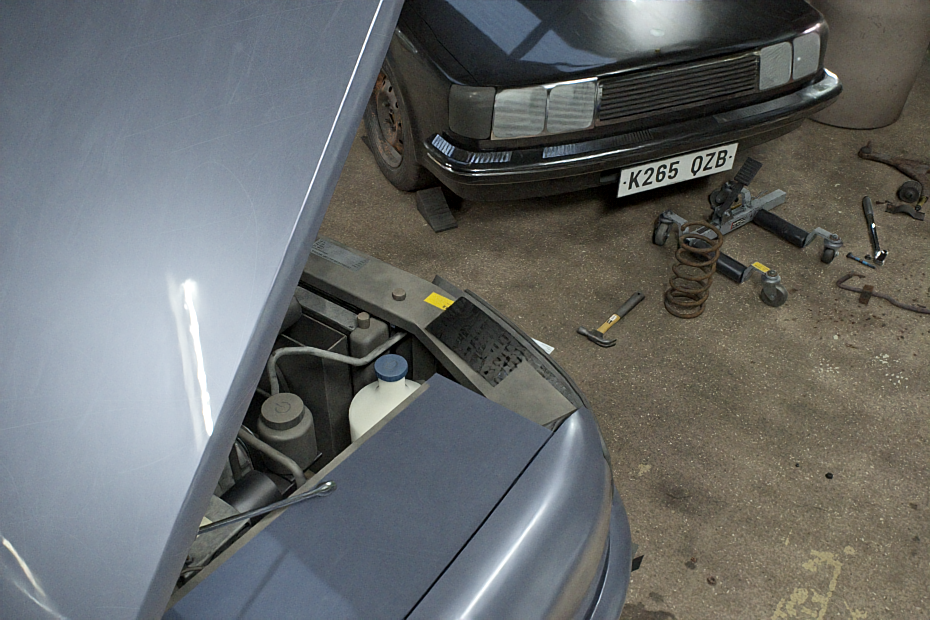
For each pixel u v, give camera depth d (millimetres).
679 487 2320
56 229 558
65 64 576
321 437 1595
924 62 4712
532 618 954
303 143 499
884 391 2635
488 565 951
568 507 1053
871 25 3714
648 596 2055
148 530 502
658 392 2610
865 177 3686
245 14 526
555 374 1299
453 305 1428
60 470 530
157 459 506
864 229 3359
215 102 526
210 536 1101
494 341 1357
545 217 3379
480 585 930
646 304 2953
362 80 505
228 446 518
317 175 496
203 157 523
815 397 2607
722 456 2411
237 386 501
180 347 511
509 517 1008
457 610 900
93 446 524
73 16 579
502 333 1374
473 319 1400
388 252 3167
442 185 3558
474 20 2924
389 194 3492
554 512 1036
